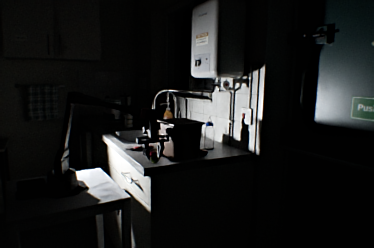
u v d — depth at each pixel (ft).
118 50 9.840
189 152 4.444
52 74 8.978
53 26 7.933
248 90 4.939
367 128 3.824
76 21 8.161
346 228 4.163
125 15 9.785
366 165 3.860
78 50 8.300
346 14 3.975
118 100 8.277
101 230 5.384
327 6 4.233
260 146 4.776
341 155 4.195
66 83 9.210
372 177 3.791
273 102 4.770
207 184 4.540
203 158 4.534
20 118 8.719
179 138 4.294
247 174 4.909
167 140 4.262
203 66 4.951
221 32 4.592
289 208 5.146
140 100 10.014
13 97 8.547
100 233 5.381
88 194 4.080
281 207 5.199
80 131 8.797
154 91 9.167
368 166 3.549
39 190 3.957
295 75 4.862
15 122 8.667
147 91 9.341
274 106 4.794
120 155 5.077
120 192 4.169
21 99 8.660
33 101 8.625
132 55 10.093
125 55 9.977
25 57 7.681
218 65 4.664
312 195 4.691
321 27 4.260
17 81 8.538
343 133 4.148
